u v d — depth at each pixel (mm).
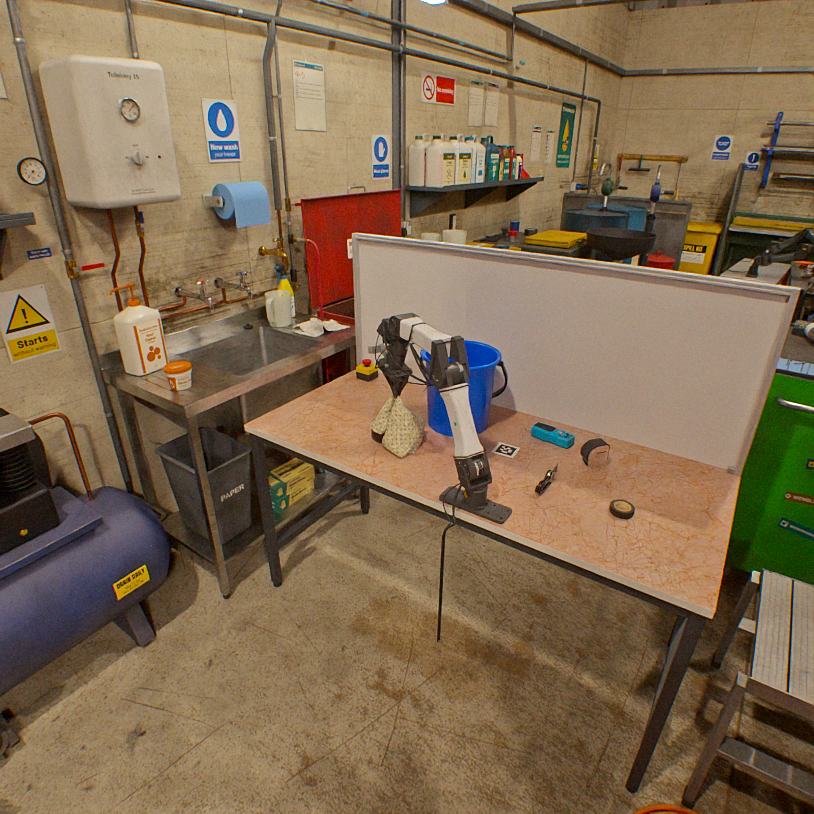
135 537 1799
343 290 2907
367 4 2649
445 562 2364
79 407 1981
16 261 1682
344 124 2741
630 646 1956
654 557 1287
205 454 2323
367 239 2074
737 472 1610
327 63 2538
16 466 1554
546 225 5441
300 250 2721
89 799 1454
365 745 1623
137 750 1589
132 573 1778
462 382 1426
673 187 6439
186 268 2210
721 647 1811
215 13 2010
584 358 1776
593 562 1272
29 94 1545
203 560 2359
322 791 1498
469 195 3927
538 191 5053
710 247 5854
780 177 5563
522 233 4564
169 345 2220
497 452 1731
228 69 2121
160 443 2321
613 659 1906
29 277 1727
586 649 1946
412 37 3000
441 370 1380
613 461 1684
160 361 2009
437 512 1513
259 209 2239
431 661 1902
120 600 1766
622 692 1785
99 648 1924
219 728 1663
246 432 2083
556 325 1789
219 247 2317
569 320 1757
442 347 1381
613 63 5939
